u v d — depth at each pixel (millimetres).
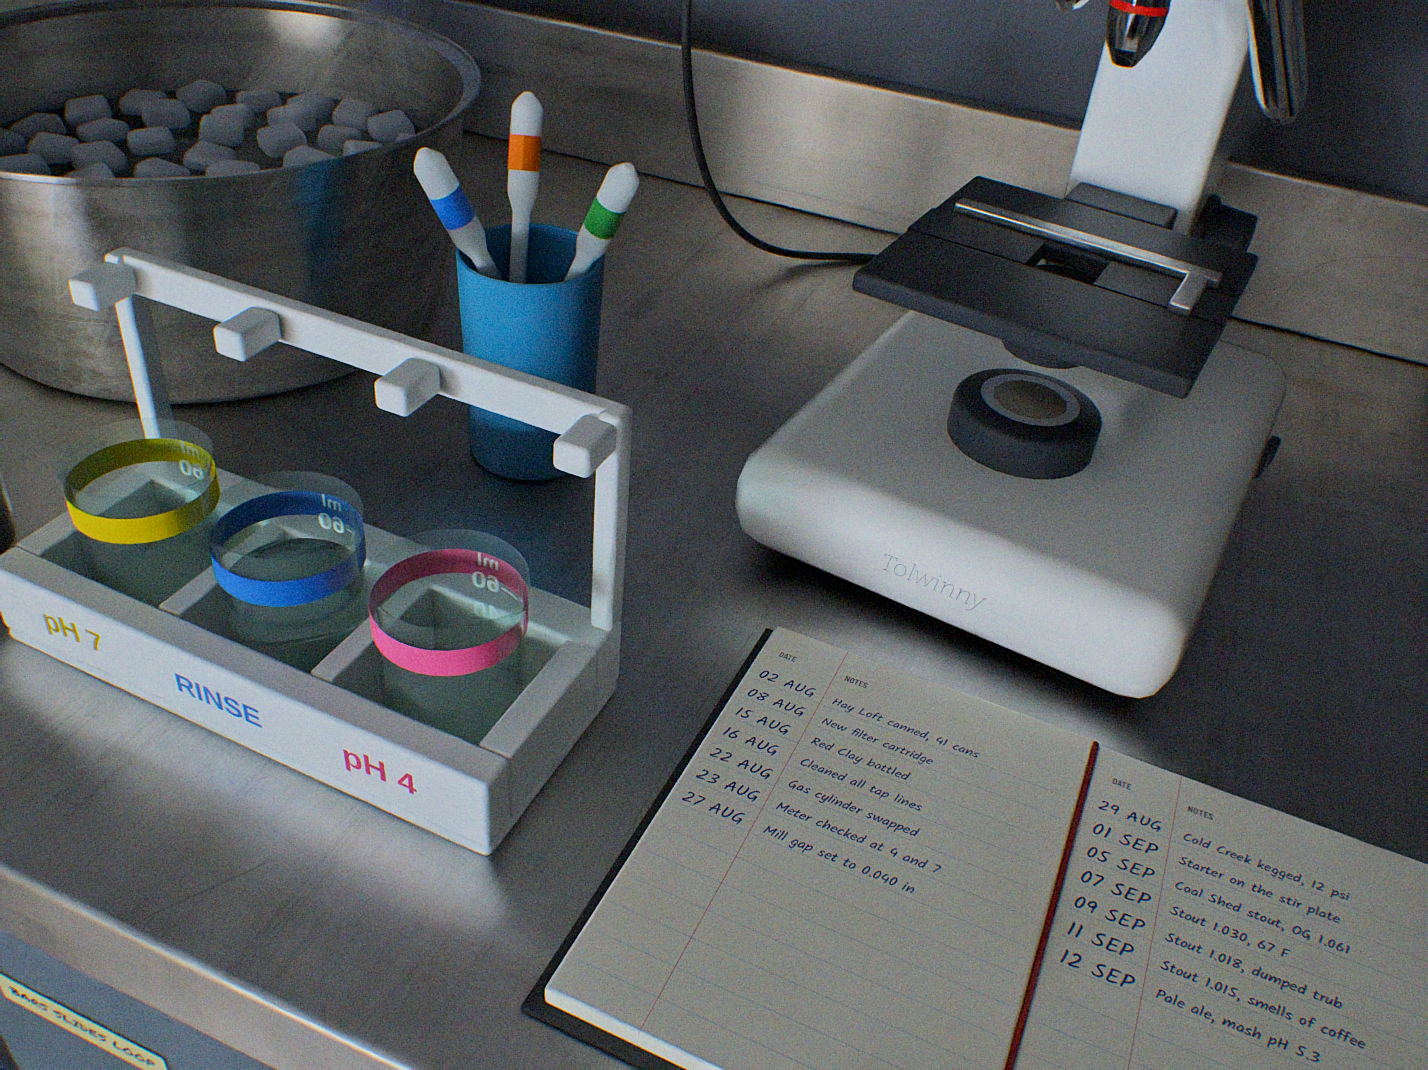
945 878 365
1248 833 392
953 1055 319
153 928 337
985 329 408
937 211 475
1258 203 682
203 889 349
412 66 657
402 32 656
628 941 338
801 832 374
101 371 529
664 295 679
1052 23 689
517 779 366
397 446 537
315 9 675
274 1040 335
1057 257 462
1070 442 464
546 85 813
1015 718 422
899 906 355
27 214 476
